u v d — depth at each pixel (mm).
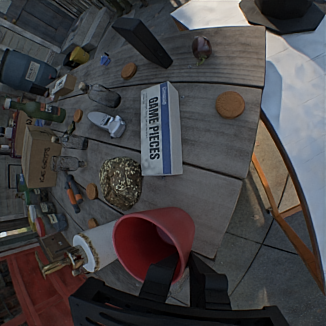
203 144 215
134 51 292
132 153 282
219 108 189
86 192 367
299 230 658
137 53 287
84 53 1794
